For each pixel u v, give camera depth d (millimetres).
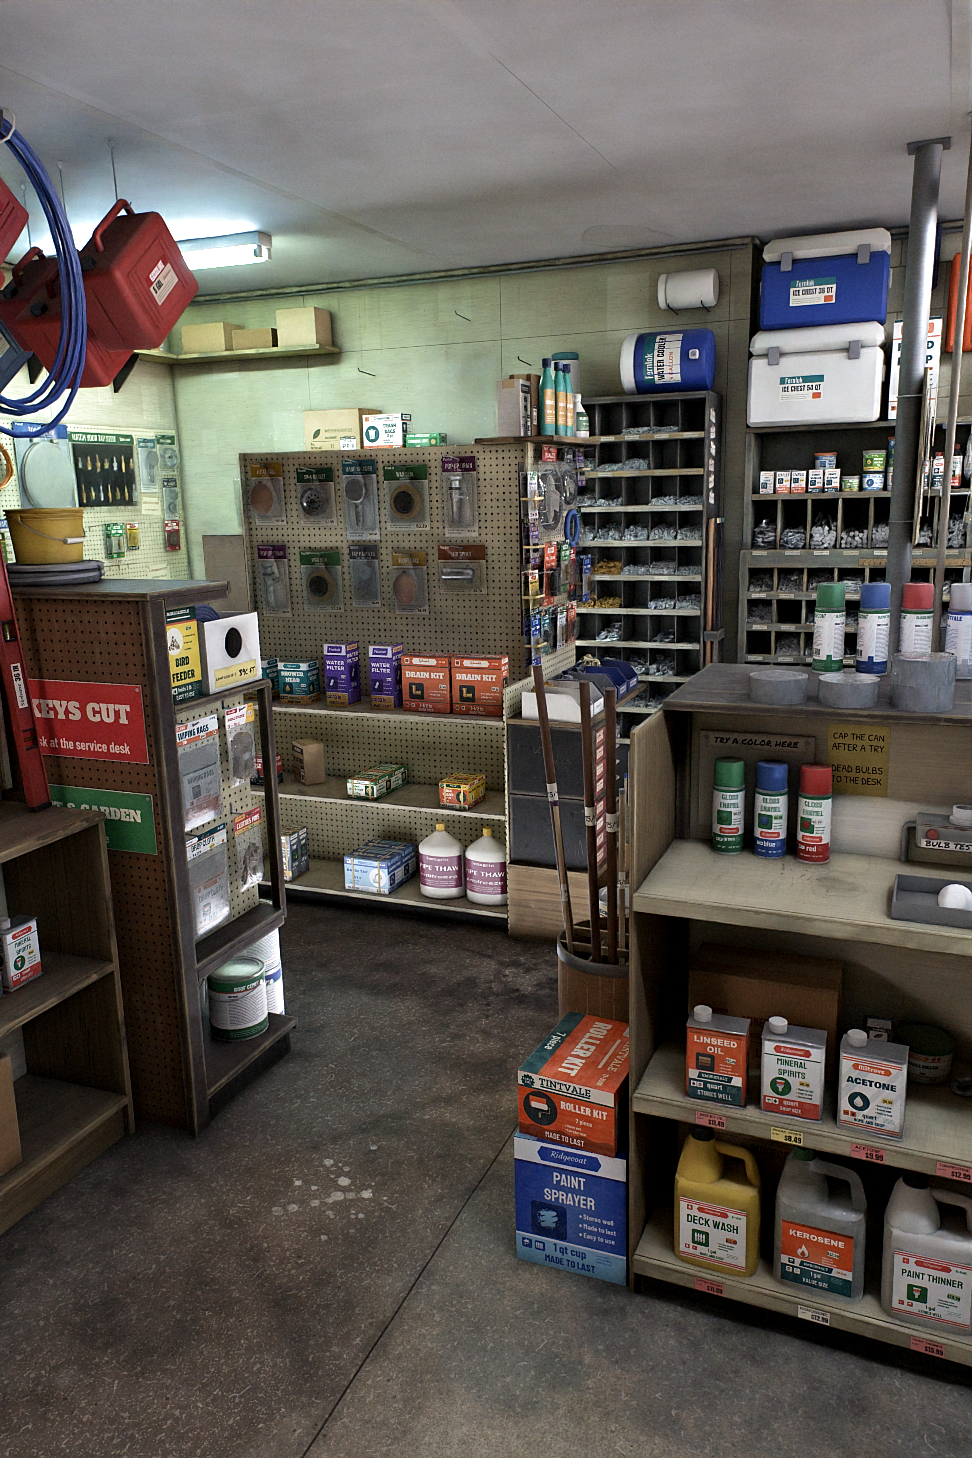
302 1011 3553
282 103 3297
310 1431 1994
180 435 6740
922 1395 2045
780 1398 2041
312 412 6039
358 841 4634
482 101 3314
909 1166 1986
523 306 5743
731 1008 2262
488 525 4095
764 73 3164
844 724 2229
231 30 2782
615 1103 2236
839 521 5260
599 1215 2305
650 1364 2120
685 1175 2212
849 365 5007
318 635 4489
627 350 5281
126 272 3498
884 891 2072
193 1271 2399
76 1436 2005
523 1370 2112
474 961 3888
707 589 5353
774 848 2251
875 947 2304
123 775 2737
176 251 3709
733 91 3297
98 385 3911
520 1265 2386
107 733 2722
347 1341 2193
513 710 3972
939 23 2875
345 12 2689
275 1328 2232
